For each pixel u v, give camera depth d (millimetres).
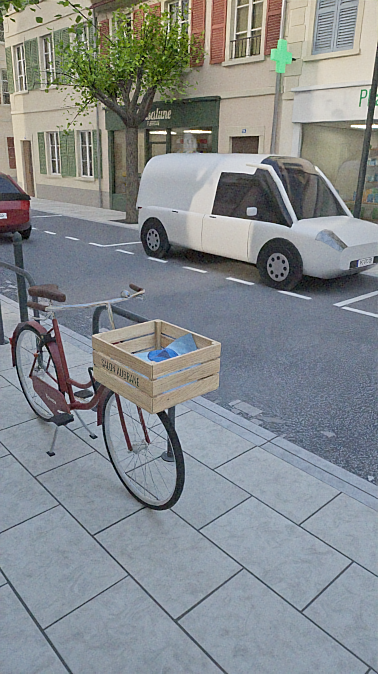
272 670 1737
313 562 2212
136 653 1782
